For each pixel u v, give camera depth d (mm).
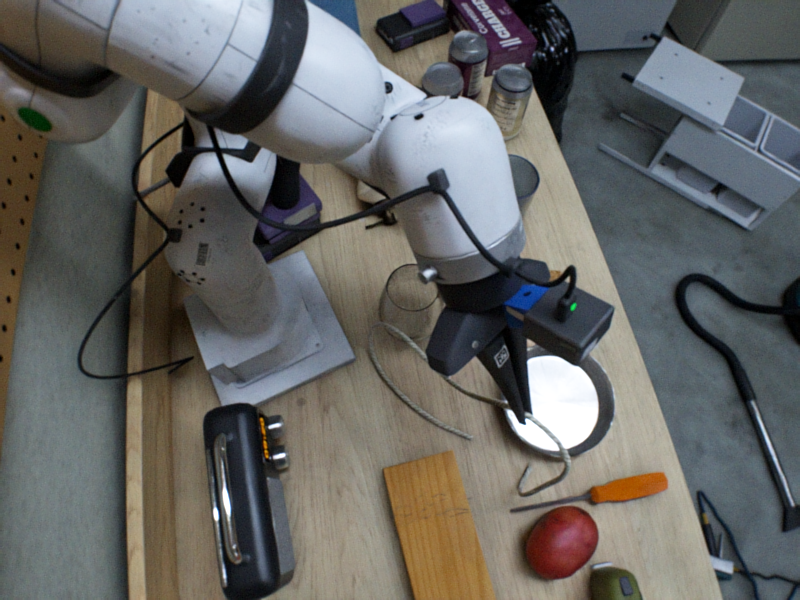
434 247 305
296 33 217
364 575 567
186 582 555
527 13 1561
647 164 2014
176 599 537
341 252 749
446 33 962
